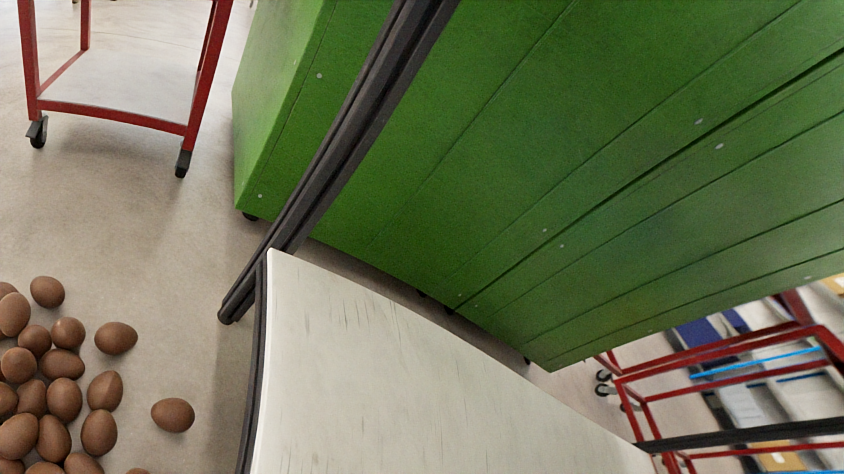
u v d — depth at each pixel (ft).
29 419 1.556
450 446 0.948
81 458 1.543
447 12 0.316
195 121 2.137
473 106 0.798
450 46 0.663
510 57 0.505
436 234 1.565
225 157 2.907
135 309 2.107
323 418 1.040
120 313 2.093
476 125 0.858
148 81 2.557
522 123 0.662
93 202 2.531
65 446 1.589
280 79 1.499
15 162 2.774
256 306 1.413
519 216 1.015
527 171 0.802
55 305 1.985
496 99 0.684
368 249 2.017
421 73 0.863
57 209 2.491
